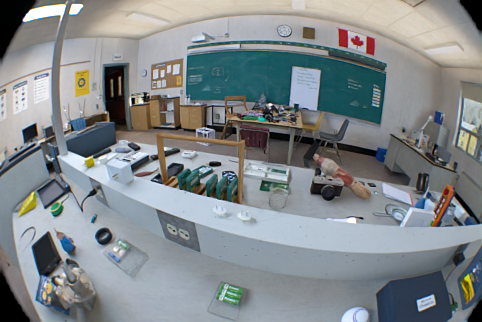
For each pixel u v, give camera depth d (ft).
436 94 7.177
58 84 1.576
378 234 1.075
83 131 3.223
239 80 12.058
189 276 1.153
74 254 0.939
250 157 9.775
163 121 14.794
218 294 0.999
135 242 1.354
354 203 2.112
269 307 0.955
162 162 1.937
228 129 13.891
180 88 13.515
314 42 9.470
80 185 1.897
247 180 2.591
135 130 14.826
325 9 6.805
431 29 2.805
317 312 0.876
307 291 1.061
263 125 7.072
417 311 0.431
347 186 2.253
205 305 0.939
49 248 0.766
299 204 2.110
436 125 7.143
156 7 6.571
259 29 10.024
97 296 0.701
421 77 7.347
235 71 11.833
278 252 1.122
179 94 13.770
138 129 15.146
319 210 2.000
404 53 7.206
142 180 1.665
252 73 11.602
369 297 0.882
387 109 9.688
